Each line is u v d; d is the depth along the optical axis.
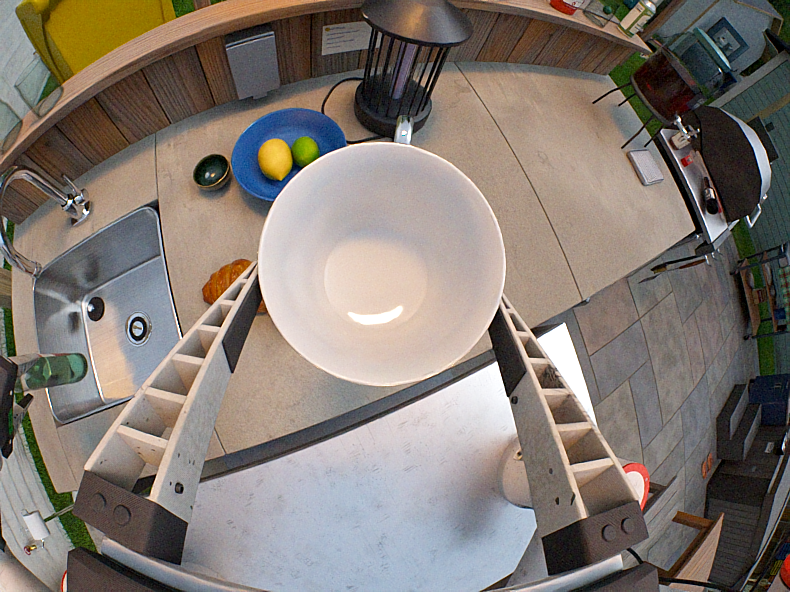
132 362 0.558
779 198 1.930
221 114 0.508
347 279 0.170
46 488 0.807
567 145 0.659
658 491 1.172
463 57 0.633
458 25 0.331
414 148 0.115
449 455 0.454
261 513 0.384
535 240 0.583
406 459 0.441
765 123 1.662
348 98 0.564
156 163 0.469
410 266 0.174
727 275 2.227
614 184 0.674
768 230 2.315
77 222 0.402
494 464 0.464
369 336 0.162
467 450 0.460
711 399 1.867
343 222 0.160
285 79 0.531
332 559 0.388
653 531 1.058
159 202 0.459
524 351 0.098
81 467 0.336
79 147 0.361
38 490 0.745
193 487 0.059
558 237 0.598
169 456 0.050
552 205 0.609
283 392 0.453
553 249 0.589
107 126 0.374
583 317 1.650
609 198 0.658
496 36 0.572
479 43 0.590
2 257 0.949
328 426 1.009
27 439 0.837
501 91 0.650
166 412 0.065
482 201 0.117
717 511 1.503
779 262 1.523
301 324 0.115
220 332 0.082
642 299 1.790
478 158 0.592
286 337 0.105
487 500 0.451
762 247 2.512
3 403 0.120
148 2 0.832
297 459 0.412
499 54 0.644
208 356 0.075
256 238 0.484
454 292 0.145
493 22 0.521
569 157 0.652
